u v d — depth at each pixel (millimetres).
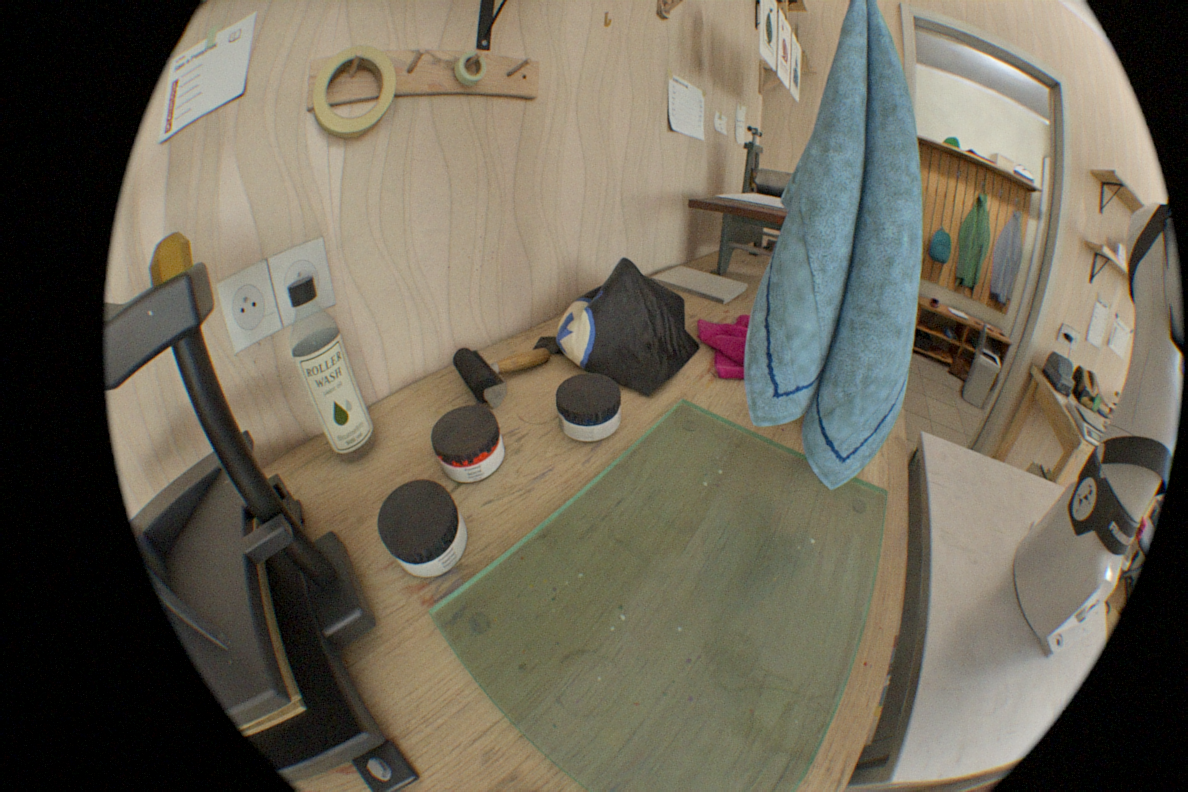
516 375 468
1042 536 115
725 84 951
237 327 175
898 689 117
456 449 282
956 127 1742
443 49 301
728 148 1096
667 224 904
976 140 1646
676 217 933
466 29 311
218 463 93
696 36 739
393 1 205
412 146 330
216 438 62
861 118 172
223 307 153
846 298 222
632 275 547
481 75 325
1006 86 1064
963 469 270
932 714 70
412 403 388
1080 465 534
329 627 103
